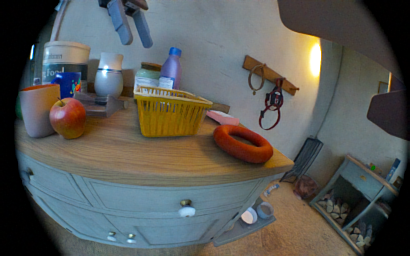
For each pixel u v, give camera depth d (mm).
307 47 592
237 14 395
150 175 106
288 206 875
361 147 630
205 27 396
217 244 494
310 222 655
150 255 327
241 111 661
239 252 453
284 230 611
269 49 529
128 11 123
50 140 60
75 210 109
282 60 586
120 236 205
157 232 238
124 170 95
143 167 109
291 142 1047
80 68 195
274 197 990
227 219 308
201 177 130
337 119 980
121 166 97
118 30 107
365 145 582
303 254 367
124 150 122
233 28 429
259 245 501
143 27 152
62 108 65
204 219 250
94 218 137
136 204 149
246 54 511
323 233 496
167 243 328
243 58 517
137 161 114
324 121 1169
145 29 155
